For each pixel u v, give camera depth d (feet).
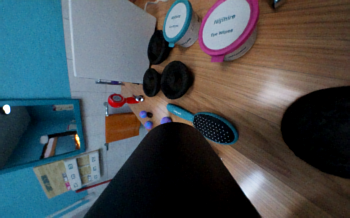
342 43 0.329
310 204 0.405
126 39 1.006
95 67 0.934
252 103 0.552
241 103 0.593
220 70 0.672
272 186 0.502
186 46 0.845
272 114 0.491
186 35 0.706
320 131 0.308
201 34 0.556
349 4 0.310
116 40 0.954
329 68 0.355
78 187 2.904
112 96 1.438
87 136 2.554
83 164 2.774
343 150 0.273
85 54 0.849
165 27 0.786
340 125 0.276
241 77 0.583
